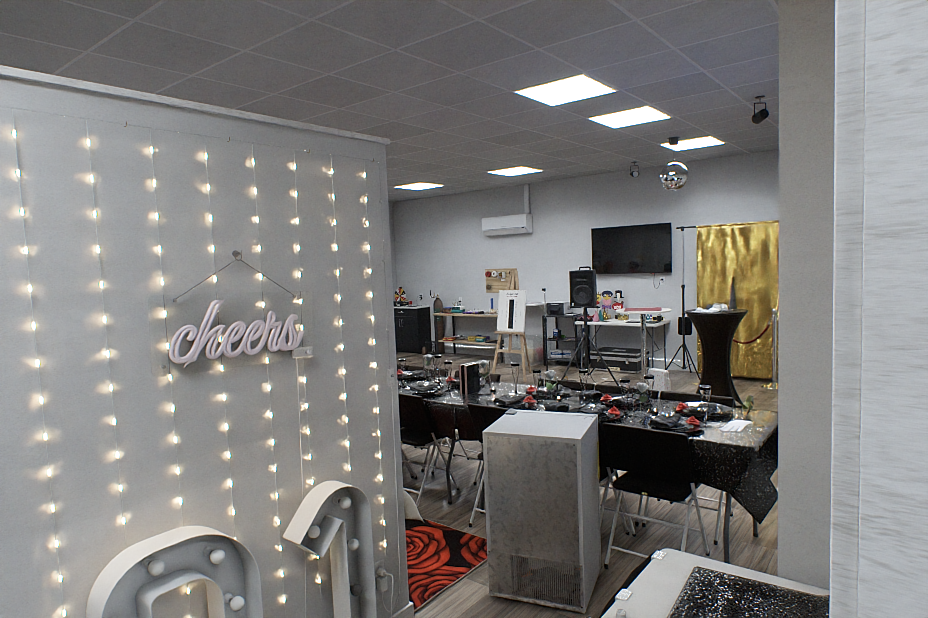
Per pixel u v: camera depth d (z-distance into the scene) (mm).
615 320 8760
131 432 1749
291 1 2804
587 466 2853
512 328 8387
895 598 409
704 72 4186
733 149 7392
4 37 3059
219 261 1956
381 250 2531
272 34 3185
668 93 4695
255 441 2073
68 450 1621
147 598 1663
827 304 1603
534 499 2824
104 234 1682
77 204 1627
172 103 1810
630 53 3730
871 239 399
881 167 392
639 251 8704
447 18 3079
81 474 1647
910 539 401
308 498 2154
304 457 2238
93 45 3220
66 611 1623
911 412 394
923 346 387
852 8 399
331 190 2315
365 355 2470
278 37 3230
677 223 8409
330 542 2136
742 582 1657
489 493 2914
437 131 5690
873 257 399
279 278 2138
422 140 6071
